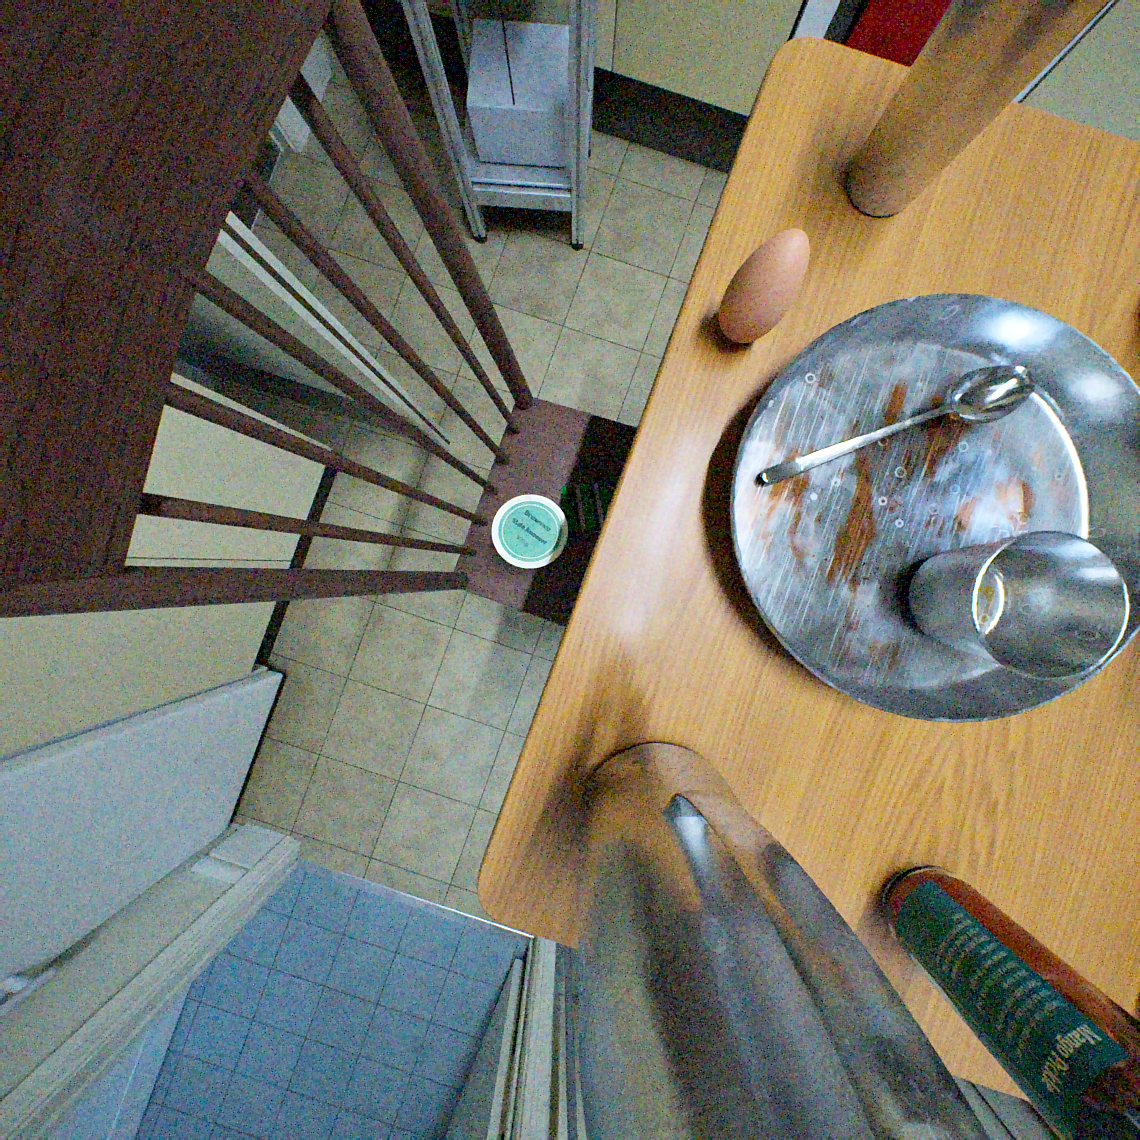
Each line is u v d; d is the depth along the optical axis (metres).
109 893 0.654
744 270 0.159
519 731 0.943
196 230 0.139
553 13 0.746
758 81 0.746
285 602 0.932
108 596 0.140
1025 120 0.199
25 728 0.492
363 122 0.956
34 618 0.464
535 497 0.387
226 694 0.756
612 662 0.197
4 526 0.113
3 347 0.105
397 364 0.951
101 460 0.131
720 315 0.182
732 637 0.197
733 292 0.167
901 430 0.180
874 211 0.195
